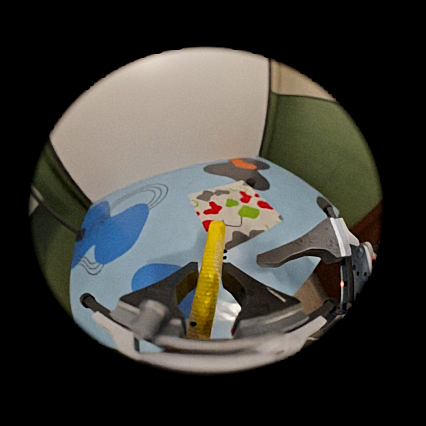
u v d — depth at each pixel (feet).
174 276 0.236
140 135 0.998
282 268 0.558
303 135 1.241
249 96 0.913
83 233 0.772
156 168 1.528
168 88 0.583
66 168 0.561
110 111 0.491
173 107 0.861
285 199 1.065
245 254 0.677
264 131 1.603
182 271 0.270
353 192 0.664
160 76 0.375
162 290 0.168
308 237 0.193
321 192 1.449
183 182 1.369
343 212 0.976
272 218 0.879
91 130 0.515
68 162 0.539
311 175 1.569
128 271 0.579
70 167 0.610
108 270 0.551
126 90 0.362
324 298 1.156
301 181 1.411
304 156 1.524
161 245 0.753
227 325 0.338
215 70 0.437
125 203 1.148
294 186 1.276
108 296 0.390
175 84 0.557
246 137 1.679
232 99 0.948
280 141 1.914
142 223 0.910
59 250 0.498
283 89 0.715
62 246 0.591
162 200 1.129
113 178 1.239
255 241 0.741
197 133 1.336
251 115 1.272
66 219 0.830
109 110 0.471
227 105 1.037
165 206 1.058
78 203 1.231
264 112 1.238
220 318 0.379
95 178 1.035
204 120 1.184
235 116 1.243
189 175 1.504
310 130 1.009
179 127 1.153
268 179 1.388
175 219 0.931
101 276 0.496
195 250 0.723
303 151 1.480
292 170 2.037
